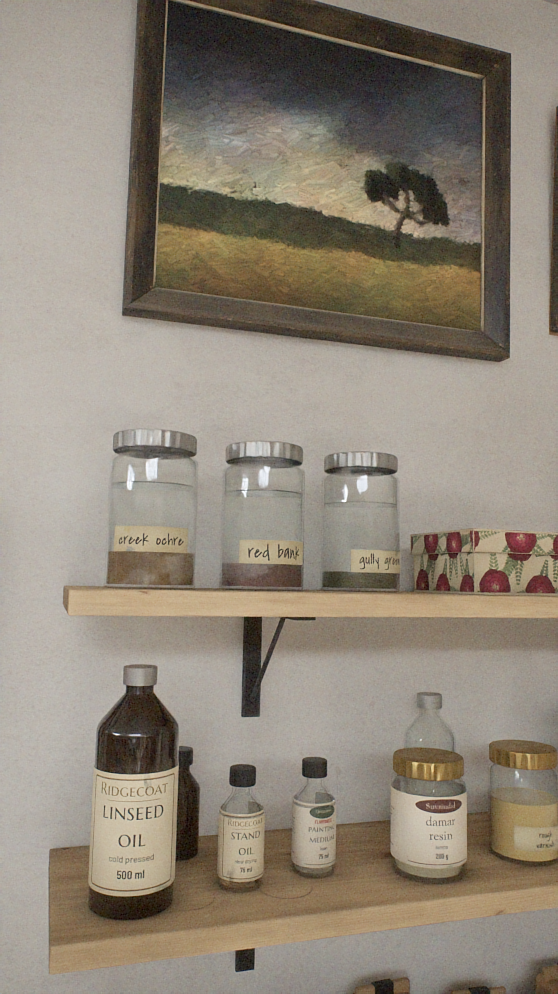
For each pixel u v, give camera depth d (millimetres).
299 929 637
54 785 798
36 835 787
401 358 981
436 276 996
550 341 1057
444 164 1012
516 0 1105
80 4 900
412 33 990
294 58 955
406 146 996
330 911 649
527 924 950
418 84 1008
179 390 885
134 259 855
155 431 705
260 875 695
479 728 958
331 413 942
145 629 844
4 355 829
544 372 1048
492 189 1020
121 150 895
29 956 773
